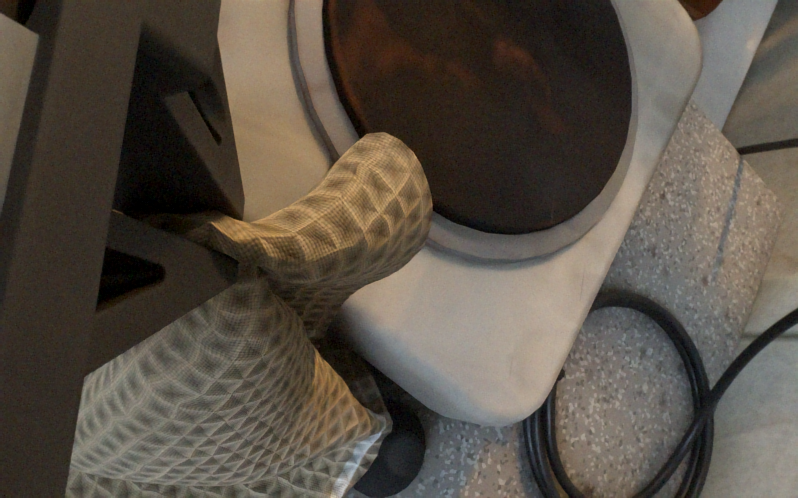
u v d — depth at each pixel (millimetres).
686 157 406
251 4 218
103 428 151
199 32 60
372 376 273
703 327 391
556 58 267
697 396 374
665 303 378
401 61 230
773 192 475
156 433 146
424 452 281
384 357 238
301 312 217
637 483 349
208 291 95
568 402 333
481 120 244
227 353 122
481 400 240
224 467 179
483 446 305
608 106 278
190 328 119
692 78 327
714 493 354
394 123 225
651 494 343
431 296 236
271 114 216
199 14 60
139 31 53
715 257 406
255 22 218
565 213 258
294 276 111
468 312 243
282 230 104
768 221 438
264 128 214
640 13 314
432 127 233
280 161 215
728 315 404
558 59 268
